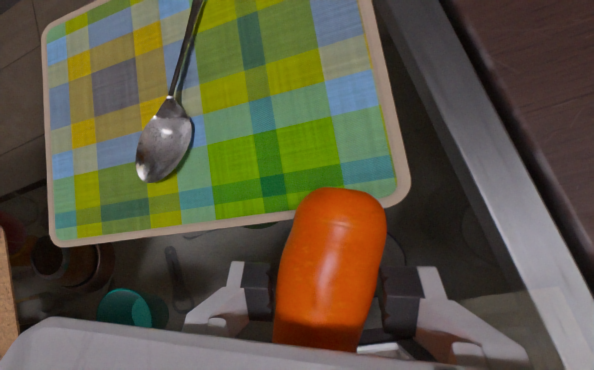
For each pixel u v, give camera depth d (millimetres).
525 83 211
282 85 272
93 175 343
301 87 266
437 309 116
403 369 97
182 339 126
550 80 206
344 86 253
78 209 347
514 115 212
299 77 267
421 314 123
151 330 134
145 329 135
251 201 273
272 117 273
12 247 694
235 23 295
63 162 362
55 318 154
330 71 258
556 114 203
